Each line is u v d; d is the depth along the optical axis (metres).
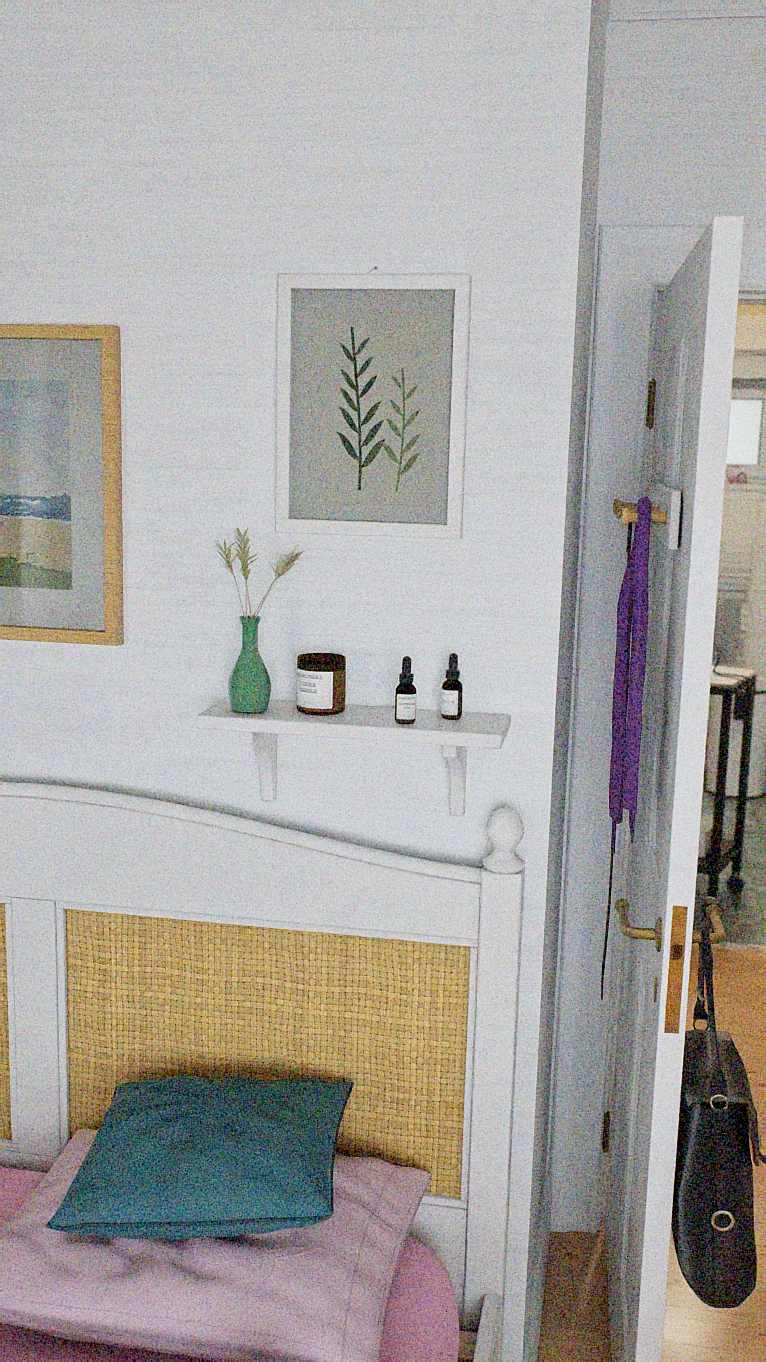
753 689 5.157
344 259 2.046
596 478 2.694
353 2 1.977
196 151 2.058
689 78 2.553
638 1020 2.374
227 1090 2.090
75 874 2.229
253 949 2.211
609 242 2.609
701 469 1.812
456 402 2.024
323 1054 2.222
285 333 2.053
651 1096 2.015
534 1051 2.218
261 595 2.165
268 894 2.171
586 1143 2.967
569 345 2.006
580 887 2.853
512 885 2.082
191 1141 1.944
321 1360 1.745
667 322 2.469
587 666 2.766
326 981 2.197
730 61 2.534
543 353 2.015
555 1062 2.941
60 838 2.223
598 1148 2.962
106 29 2.050
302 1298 1.796
